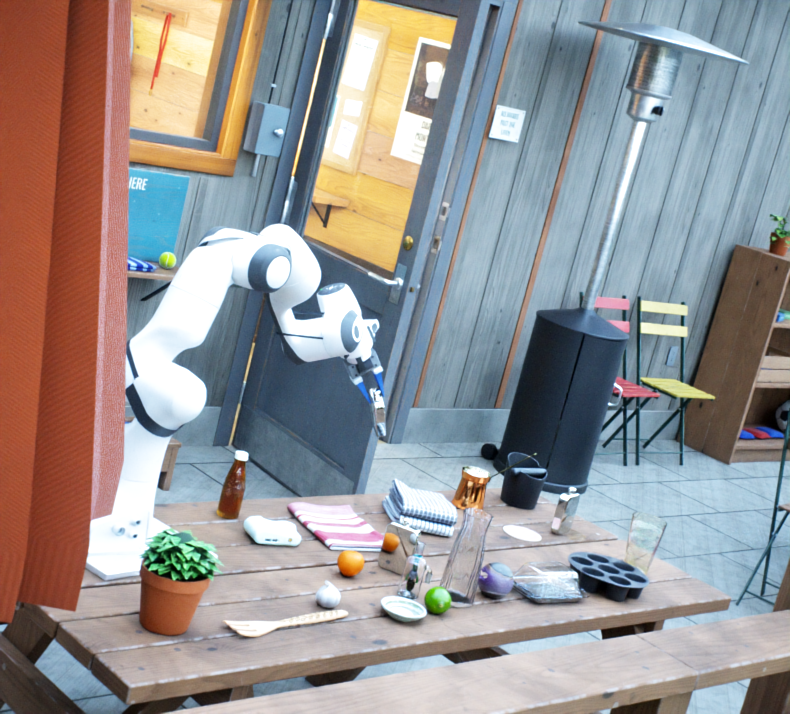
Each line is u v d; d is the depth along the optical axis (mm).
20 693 3163
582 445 6989
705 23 7730
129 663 2533
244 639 2741
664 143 7825
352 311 3391
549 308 7630
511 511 3944
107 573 2843
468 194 6958
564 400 6907
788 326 8437
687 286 8381
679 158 7942
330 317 3358
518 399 7064
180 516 3287
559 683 2220
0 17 1782
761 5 7988
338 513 3535
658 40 6466
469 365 7347
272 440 6181
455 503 3865
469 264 7122
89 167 1846
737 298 8475
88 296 1866
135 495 2970
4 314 1802
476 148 6880
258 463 6259
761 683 2964
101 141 1841
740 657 2522
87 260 1860
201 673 2562
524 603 3289
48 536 1907
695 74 7812
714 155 8142
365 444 5642
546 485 6982
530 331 7588
